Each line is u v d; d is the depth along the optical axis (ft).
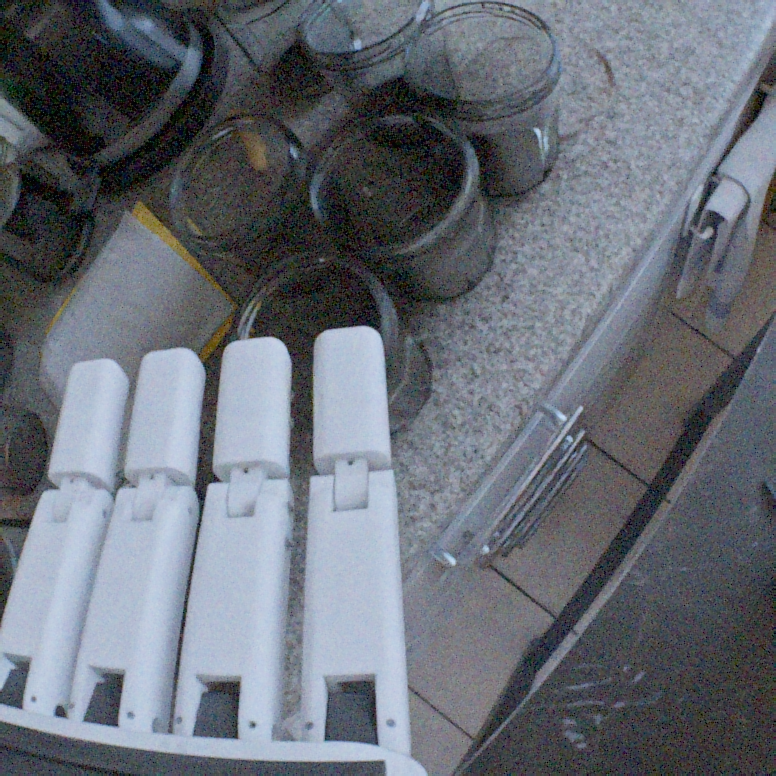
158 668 0.286
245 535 0.333
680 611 1.215
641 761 1.152
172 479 0.389
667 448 3.598
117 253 1.479
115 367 0.427
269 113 1.454
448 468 1.137
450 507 1.135
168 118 1.443
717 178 1.807
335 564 0.315
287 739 1.958
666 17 1.184
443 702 3.672
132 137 1.415
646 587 1.253
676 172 1.114
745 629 1.153
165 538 0.338
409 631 2.486
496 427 1.127
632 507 3.594
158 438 0.384
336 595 0.301
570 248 1.150
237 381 0.402
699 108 1.120
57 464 0.378
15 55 1.039
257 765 0.195
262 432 0.380
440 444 1.151
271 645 0.290
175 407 0.397
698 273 2.389
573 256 1.145
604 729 1.202
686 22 1.166
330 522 0.336
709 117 1.111
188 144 1.511
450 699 3.664
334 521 0.336
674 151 1.121
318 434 0.380
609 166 1.158
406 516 1.142
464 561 1.410
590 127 1.187
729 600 1.182
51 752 0.190
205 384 1.337
